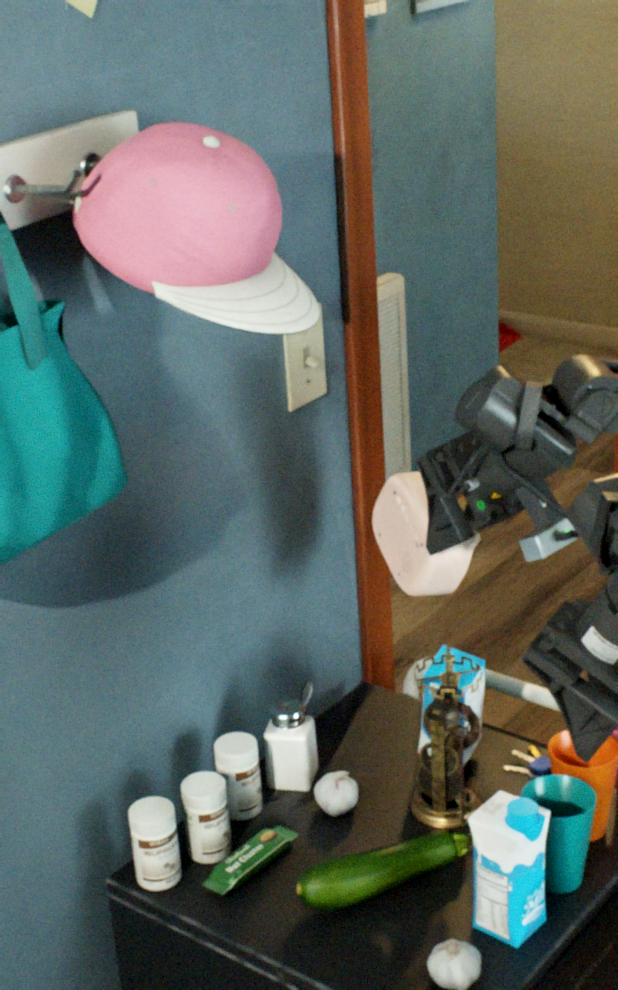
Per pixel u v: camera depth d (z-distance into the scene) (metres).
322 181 1.777
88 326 1.530
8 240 1.326
